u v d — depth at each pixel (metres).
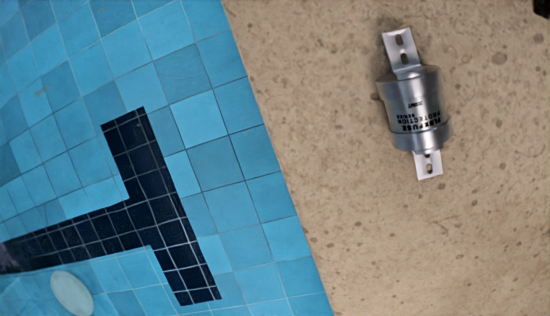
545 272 0.166
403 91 0.122
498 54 0.131
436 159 0.140
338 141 0.163
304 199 0.177
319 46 0.148
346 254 0.185
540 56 0.125
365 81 0.150
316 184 0.173
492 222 0.162
